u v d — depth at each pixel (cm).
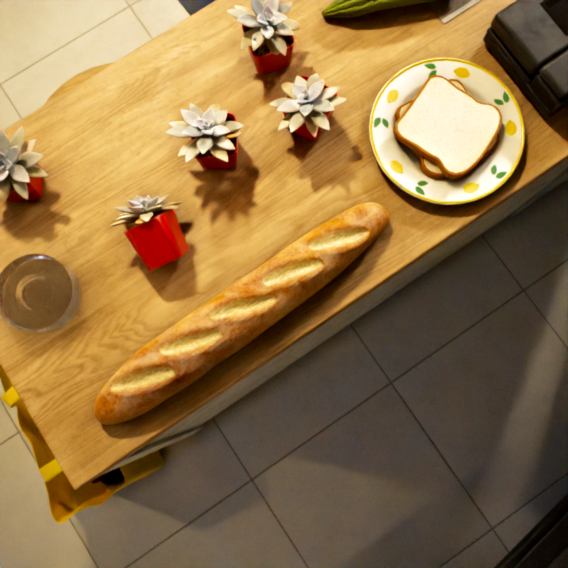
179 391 76.0
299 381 167.0
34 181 77.3
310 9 84.7
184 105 82.4
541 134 81.3
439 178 78.8
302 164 80.9
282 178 80.6
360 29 84.1
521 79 80.6
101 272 78.7
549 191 175.5
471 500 161.4
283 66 82.5
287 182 80.5
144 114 82.3
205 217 79.8
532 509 160.9
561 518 140.2
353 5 81.7
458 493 161.7
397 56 83.4
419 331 169.0
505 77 82.7
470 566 158.6
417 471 162.7
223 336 72.1
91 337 77.3
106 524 161.2
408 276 132.8
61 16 186.1
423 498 161.6
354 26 84.2
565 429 164.2
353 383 166.8
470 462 163.0
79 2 186.9
